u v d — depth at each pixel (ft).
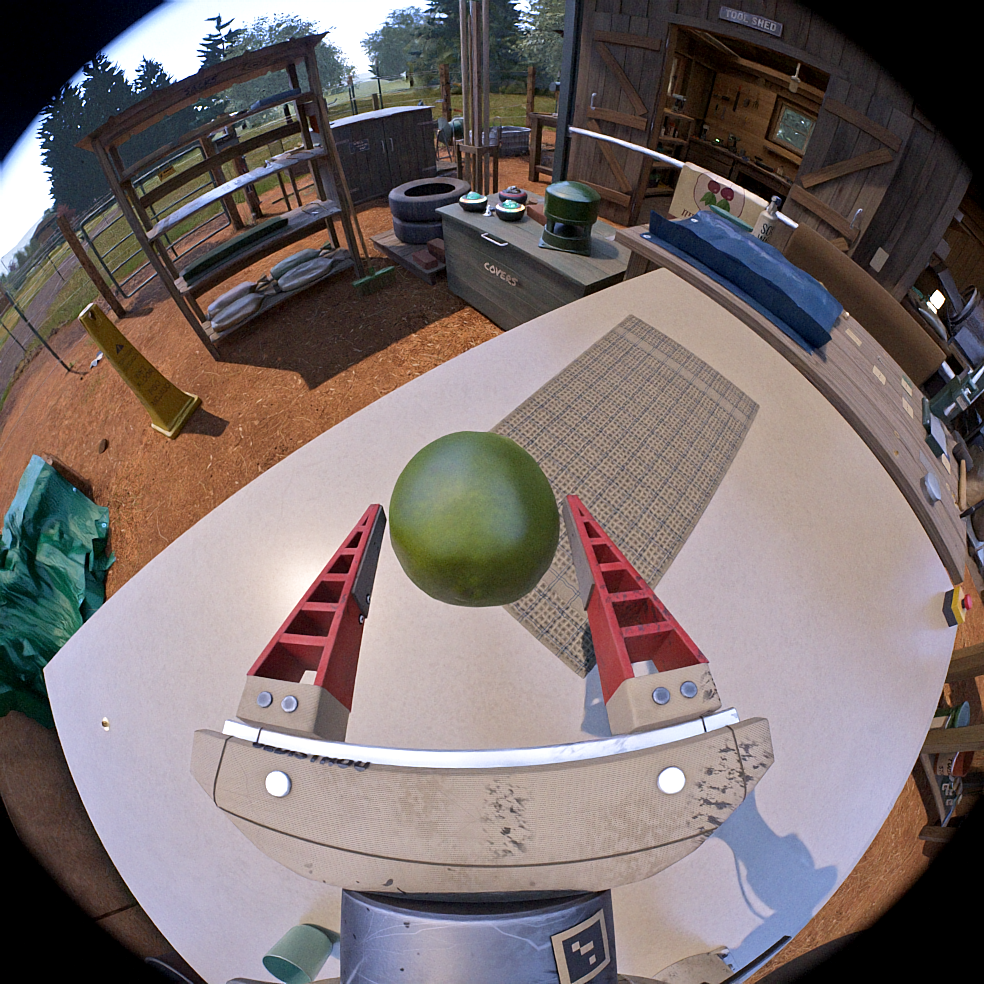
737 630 1.349
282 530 1.593
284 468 1.747
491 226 4.625
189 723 1.134
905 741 0.840
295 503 1.657
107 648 1.234
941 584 1.266
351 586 0.330
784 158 7.320
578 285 4.041
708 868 0.821
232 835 0.893
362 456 1.771
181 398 5.266
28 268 39.862
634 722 0.213
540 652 1.358
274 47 1.999
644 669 1.307
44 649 2.816
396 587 1.481
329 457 1.772
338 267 6.733
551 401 1.904
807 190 3.857
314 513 1.633
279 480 1.716
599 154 7.161
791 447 1.802
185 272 4.977
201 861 0.767
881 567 1.406
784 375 2.099
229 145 6.822
